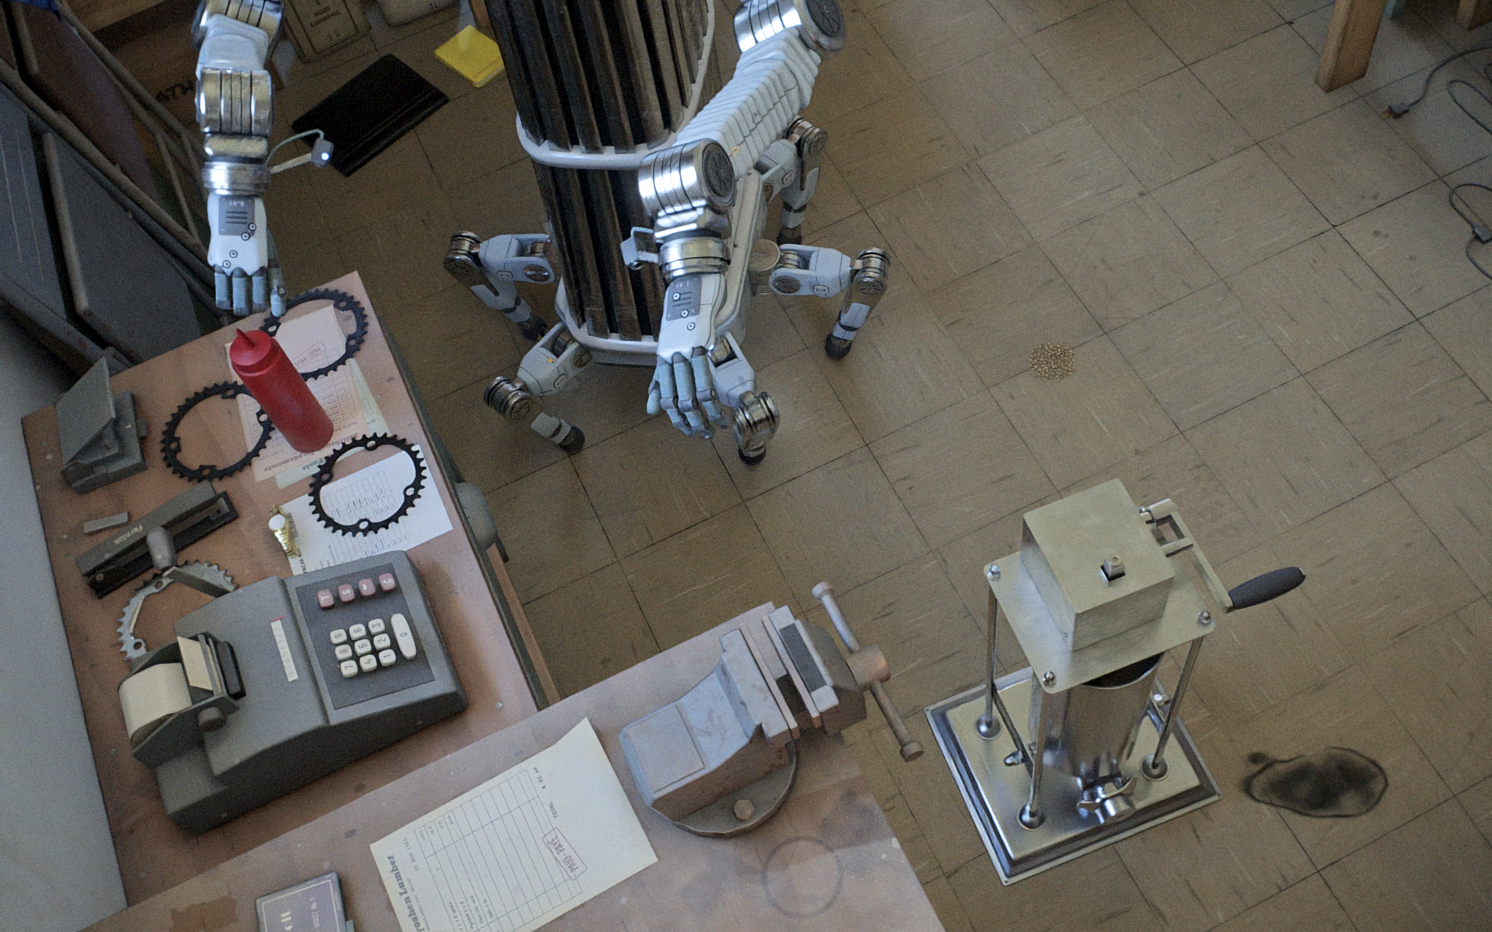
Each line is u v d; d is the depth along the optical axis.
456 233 2.426
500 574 2.198
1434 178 2.564
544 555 2.390
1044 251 2.582
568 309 2.260
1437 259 2.477
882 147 2.750
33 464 1.727
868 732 2.172
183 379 1.764
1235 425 2.361
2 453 1.660
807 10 1.485
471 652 1.533
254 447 1.696
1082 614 1.560
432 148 2.888
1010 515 2.326
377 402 1.712
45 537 1.679
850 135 2.775
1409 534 2.230
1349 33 2.567
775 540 2.353
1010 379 2.456
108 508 1.681
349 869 1.262
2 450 1.664
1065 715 1.779
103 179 2.168
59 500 1.696
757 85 1.397
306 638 1.458
